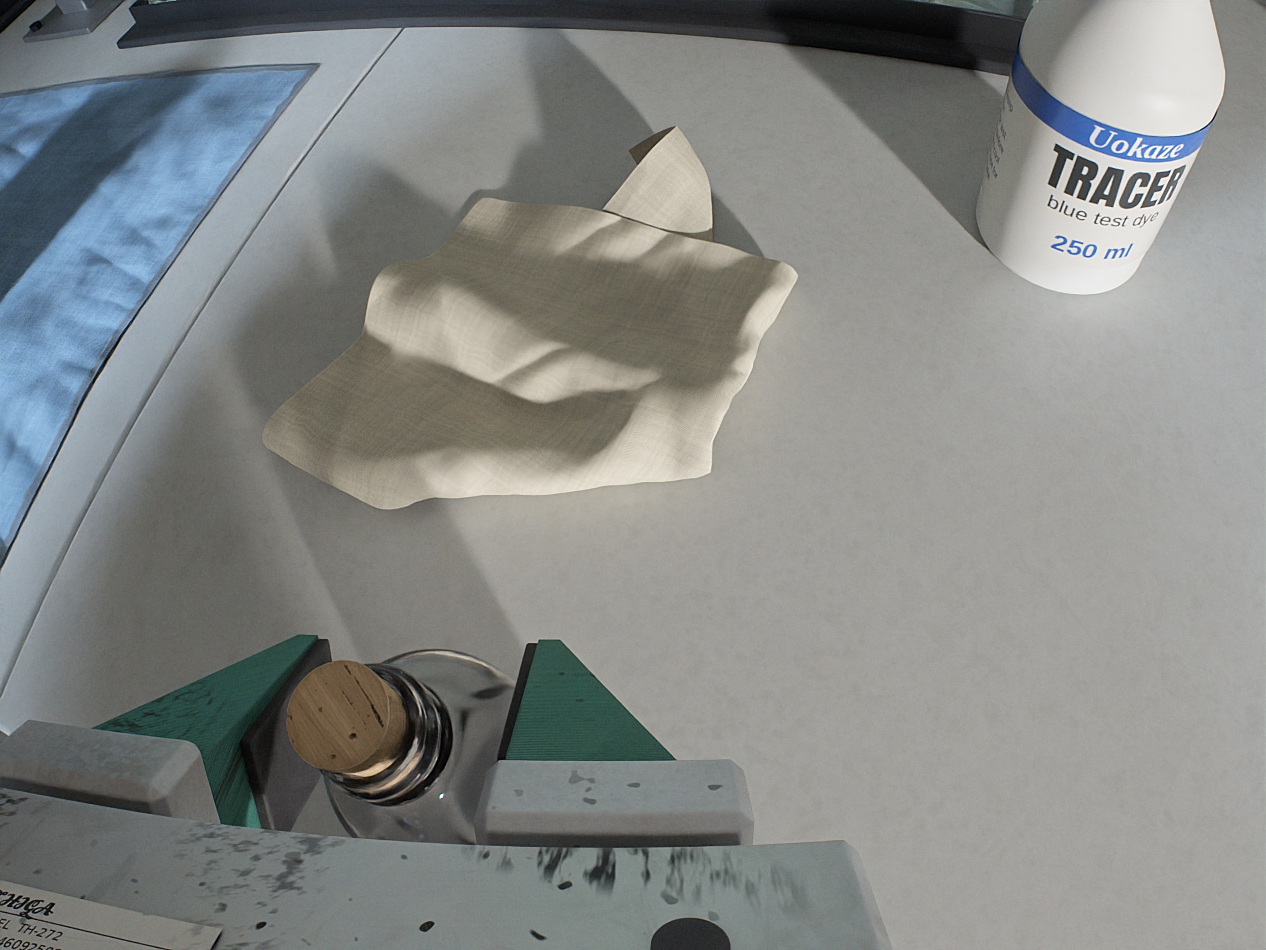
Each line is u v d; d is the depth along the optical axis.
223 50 0.382
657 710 0.196
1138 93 0.174
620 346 0.234
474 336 0.241
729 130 0.295
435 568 0.221
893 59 0.309
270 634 0.216
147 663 0.215
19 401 0.273
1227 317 0.232
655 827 0.076
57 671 0.217
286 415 0.237
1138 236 0.215
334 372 0.248
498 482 0.218
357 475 0.221
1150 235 0.218
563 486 0.217
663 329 0.241
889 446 0.224
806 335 0.245
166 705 0.100
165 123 0.353
